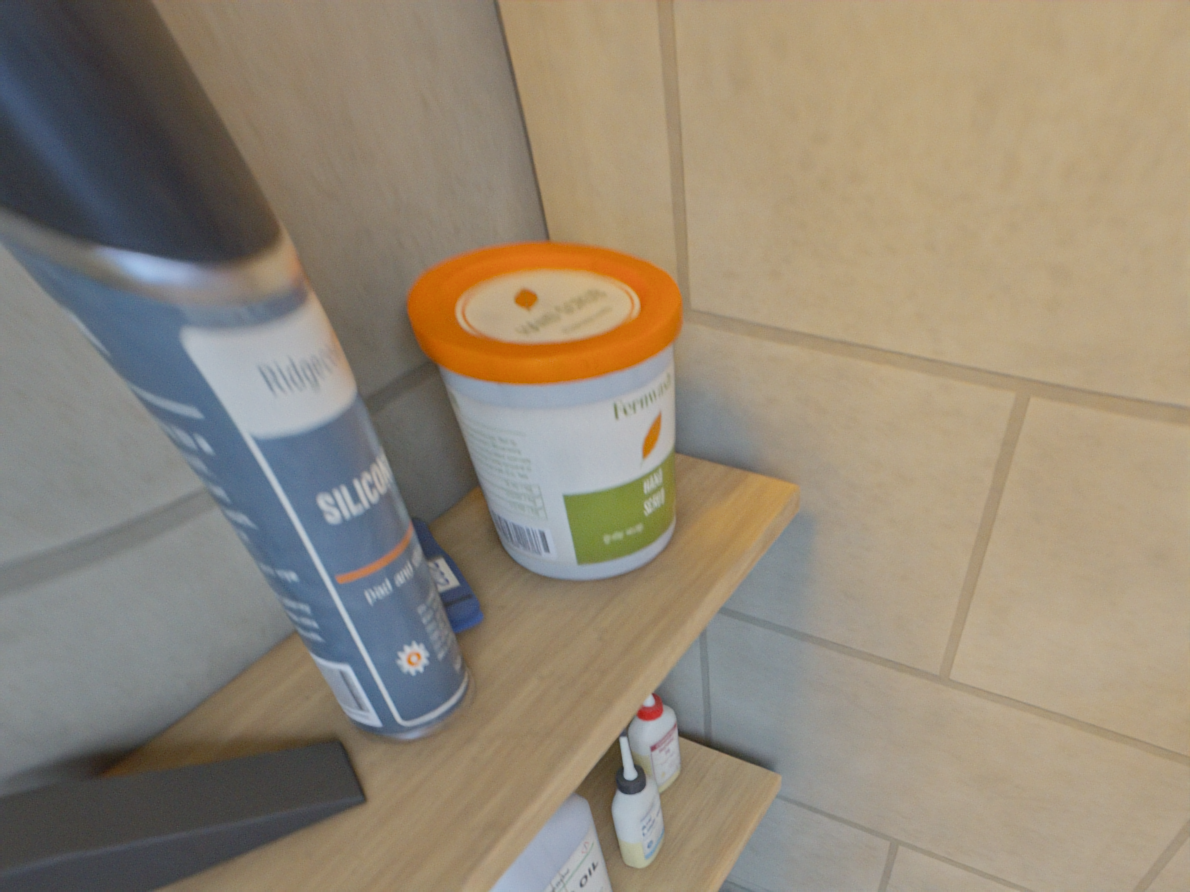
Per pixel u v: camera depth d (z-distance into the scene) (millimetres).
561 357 341
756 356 490
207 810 326
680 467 525
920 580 560
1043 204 381
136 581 354
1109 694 559
